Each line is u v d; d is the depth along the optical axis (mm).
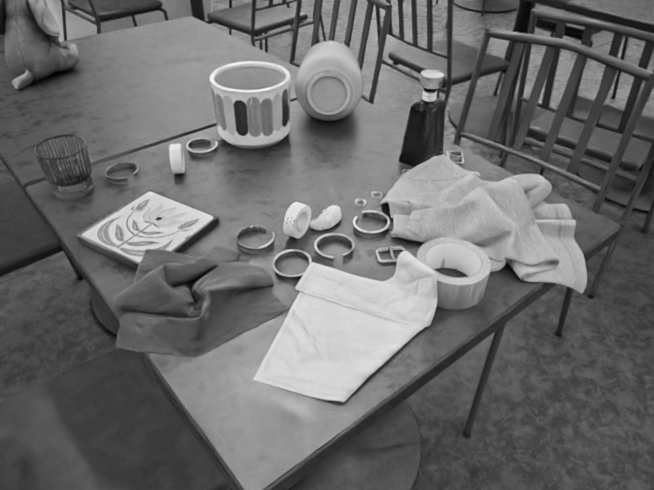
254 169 1065
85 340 1684
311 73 1143
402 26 2172
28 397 979
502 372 1609
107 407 965
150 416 952
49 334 1702
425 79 982
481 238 856
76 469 874
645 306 1832
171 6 3808
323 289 798
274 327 742
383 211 960
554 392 1556
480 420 1481
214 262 788
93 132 1177
